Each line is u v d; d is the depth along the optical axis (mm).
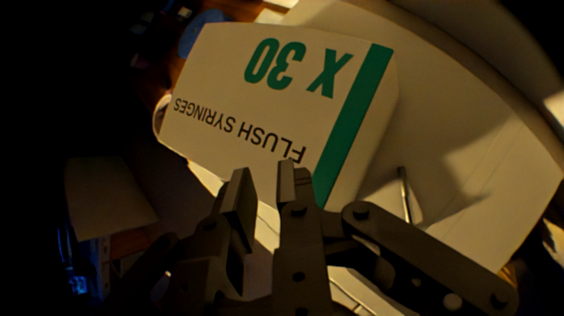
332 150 162
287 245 67
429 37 266
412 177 271
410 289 61
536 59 149
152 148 2013
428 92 249
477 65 253
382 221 70
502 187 238
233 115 181
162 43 637
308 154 167
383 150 277
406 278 61
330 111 158
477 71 255
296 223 74
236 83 176
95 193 1547
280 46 161
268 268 1743
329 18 266
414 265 56
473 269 52
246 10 578
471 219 256
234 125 181
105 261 1531
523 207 231
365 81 148
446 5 194
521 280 1208
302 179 104
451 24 230
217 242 70
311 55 155
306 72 158
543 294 1143
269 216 332
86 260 1587
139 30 685
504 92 247
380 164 280
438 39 263
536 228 735
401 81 257
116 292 53
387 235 66
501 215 242
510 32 150
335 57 151
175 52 689
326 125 160
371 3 279
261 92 171
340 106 156
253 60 169
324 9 265
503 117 224
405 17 269
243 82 174
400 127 267
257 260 1762
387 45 253
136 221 1802
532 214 227
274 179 177
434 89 247
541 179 216
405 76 254
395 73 176
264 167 178
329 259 81
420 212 274
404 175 265
